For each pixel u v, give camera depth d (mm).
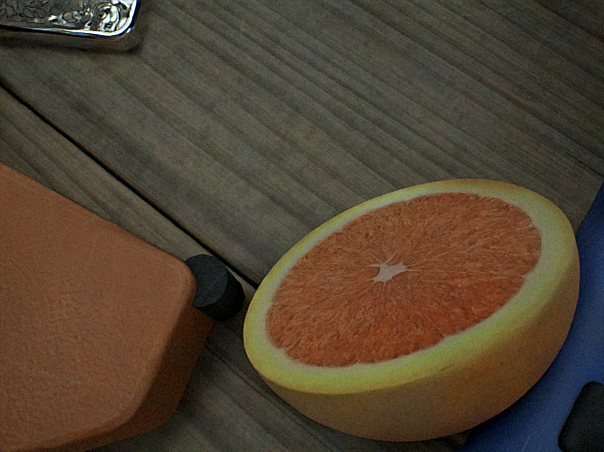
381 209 186
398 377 124
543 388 151
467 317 131
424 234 165
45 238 171
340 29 220
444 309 136
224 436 186
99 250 169
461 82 211
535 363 130
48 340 163
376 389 124
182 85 220
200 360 193
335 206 203
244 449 184
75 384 160
